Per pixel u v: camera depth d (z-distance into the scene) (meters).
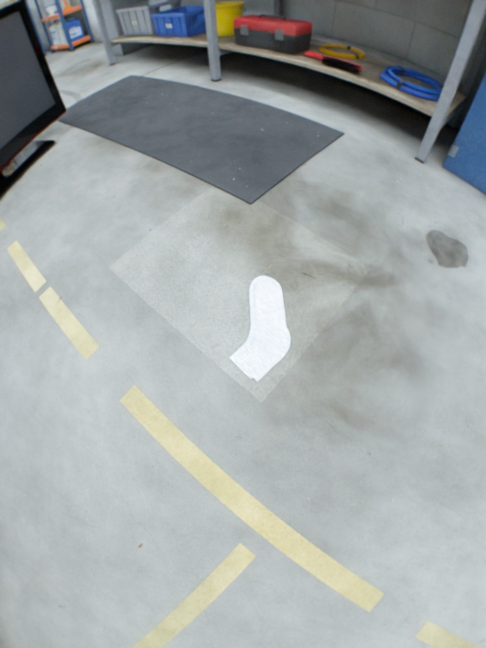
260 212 0.837
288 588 0.463
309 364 0.650
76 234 0.823
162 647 0.401
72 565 0.465
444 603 0.422
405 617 0.420
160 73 1.398
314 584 0.465
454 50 0.853
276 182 0.888
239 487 0.547
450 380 0.629
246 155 0.954
